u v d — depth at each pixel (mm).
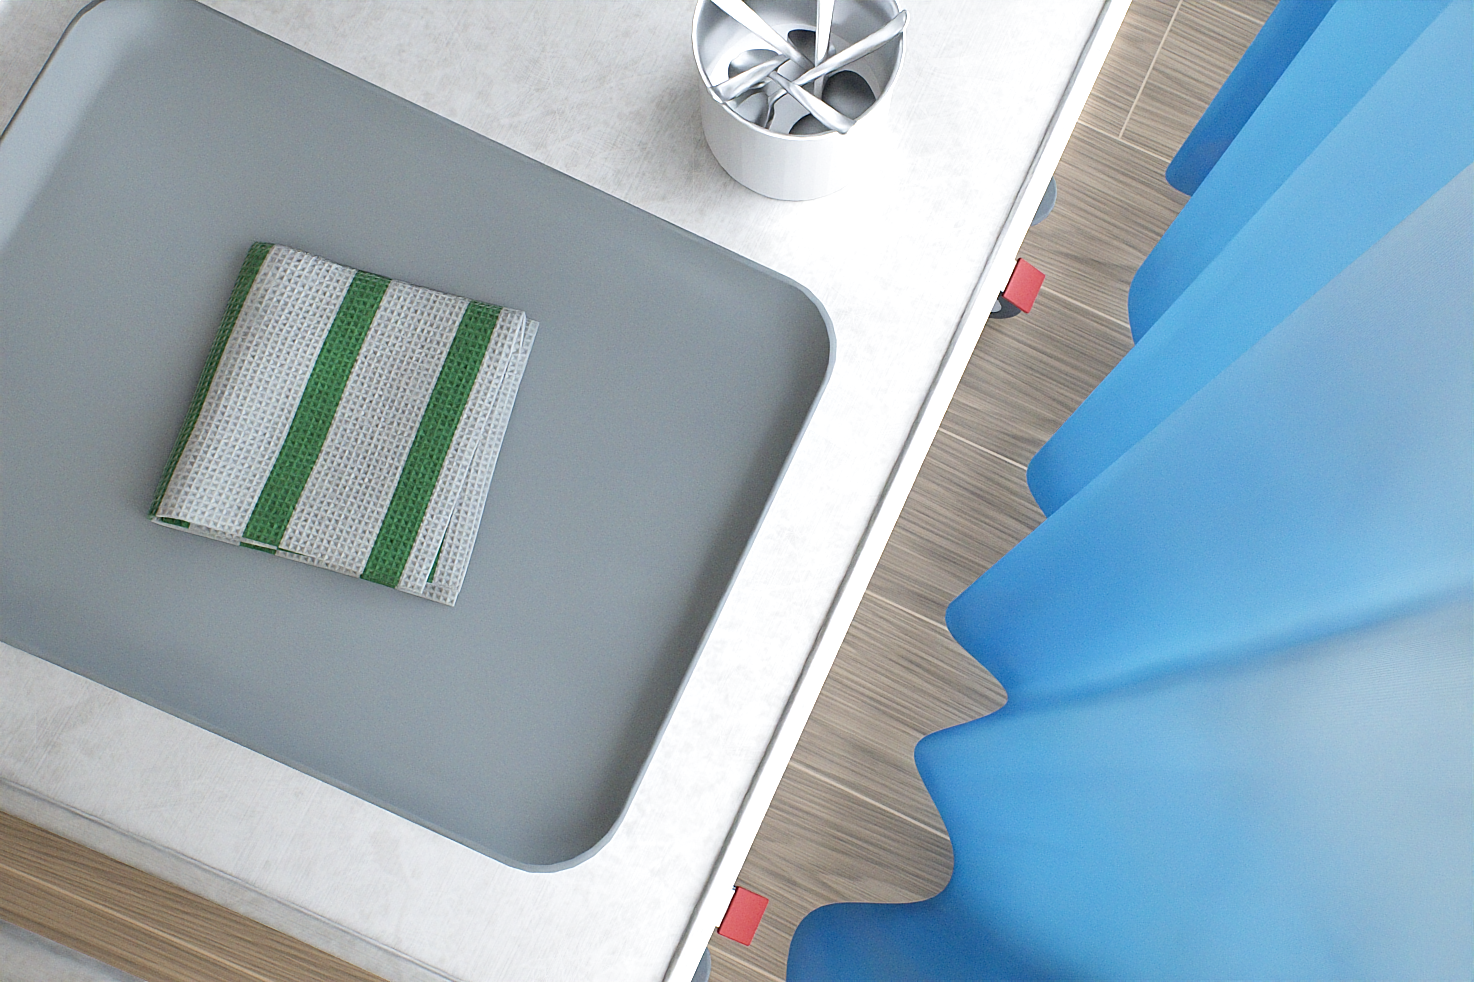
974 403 1775
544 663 856
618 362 888
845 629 861
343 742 842
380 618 856
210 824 838
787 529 881
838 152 857
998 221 920
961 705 1713
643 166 915
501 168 898
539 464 876
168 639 849
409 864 839
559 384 884
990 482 1760
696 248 889
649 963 836
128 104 900
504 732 849
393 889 836
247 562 858
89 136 896
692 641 851
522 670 855
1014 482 1761
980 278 904
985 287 900
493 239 897
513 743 848
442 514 857
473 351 873
